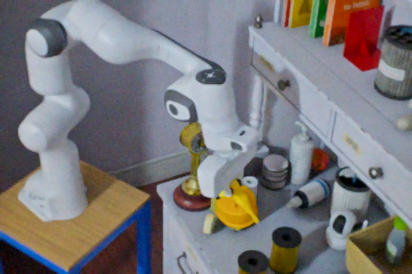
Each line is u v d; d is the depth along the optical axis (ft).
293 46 6.285
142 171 11.570
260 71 6.605
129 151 11.269
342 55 6.200
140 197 7.667
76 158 7.112
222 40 10.287
